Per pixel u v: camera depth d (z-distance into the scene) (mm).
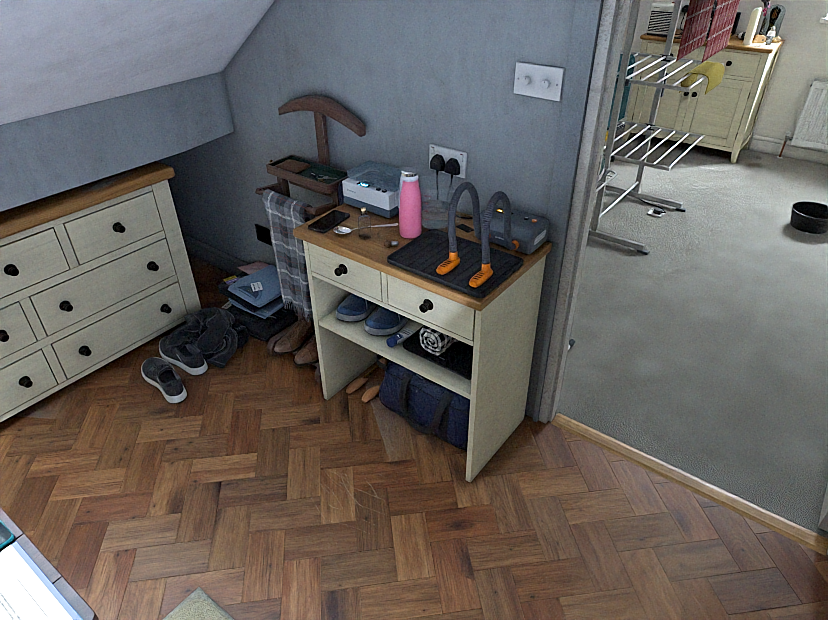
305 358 2483
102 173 2237
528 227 1777
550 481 2076
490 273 1680
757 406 2371
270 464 2146
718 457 2160
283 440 2240
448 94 1873
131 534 1917
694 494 2028
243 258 3094
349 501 2013
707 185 4143
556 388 2207
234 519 1959
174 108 2377
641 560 1830
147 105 2285
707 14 3053
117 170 2278
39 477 2108
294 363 2487
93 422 2324
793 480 2075
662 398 2411
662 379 2505
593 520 1946
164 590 1763
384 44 1933
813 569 1805
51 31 1599
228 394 2448
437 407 2108
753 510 1971
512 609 1708
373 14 1905
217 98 2516
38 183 2072
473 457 2006
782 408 2361
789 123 4471
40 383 2321
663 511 1973
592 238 3526
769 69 4306
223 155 2772
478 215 1758
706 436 2243
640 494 2029
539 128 1739
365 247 1858
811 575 1789
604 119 1642
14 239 2073
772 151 4610
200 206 3113
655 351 2657
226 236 3095
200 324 2566
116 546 1883
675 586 1762
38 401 2423
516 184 1875
